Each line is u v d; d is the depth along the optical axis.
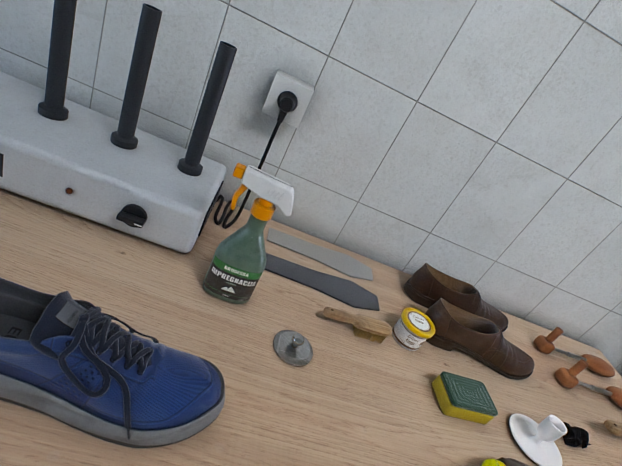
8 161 0.571
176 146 0.768
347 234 0.946
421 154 0.840
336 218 0.923
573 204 0.902
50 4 0.694
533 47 0.729
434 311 0.770
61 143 0.605
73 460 0.372
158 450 0.411
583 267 0.997
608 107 0.787
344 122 0.804
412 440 0.569
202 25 0.711
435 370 0.723
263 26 0.712
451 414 0.636
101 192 0.597
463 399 0.637
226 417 0.473
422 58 0.740
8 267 0.507
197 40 0.724
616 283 1.025
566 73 0.753
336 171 0.860
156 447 0.413
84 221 0.635
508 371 0.802
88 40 0.724
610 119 0.800
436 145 0.829
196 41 0.725
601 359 1.009
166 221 0.624
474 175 0.865
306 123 0.805
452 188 0.882
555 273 1.008
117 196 0.601
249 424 0.479
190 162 0.693
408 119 0.800
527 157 0.843
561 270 1.003
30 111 0.640
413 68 0.749
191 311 0.582
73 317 0.380
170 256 0.657
